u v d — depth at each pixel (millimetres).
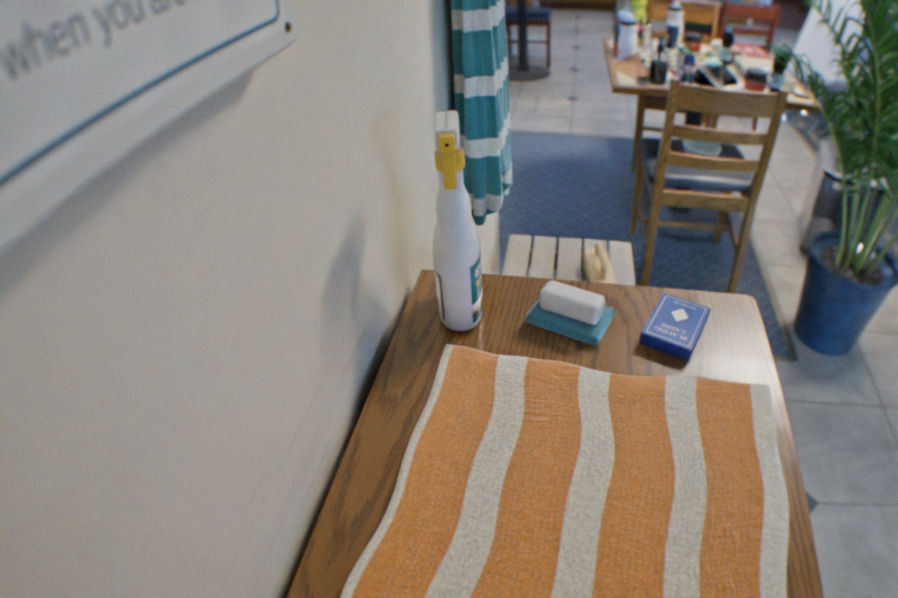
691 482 516
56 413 237
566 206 2701
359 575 471
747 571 437
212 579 375
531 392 628
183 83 265
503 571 468
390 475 561
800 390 1701
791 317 1978
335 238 559
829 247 1774
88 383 258
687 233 2425
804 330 1831
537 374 646
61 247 234
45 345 229
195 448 355
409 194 795
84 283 252
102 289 265
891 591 1135
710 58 1920
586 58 4766
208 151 342
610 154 3138
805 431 1573
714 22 2635
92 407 262
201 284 351
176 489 335
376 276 691
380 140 656
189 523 348
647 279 2108
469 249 652
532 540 489
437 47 864
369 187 638
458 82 941
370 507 533
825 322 1724
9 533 206
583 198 2753
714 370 634
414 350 701
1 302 203
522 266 1564
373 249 671
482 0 837
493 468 555
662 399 602
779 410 577
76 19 189
